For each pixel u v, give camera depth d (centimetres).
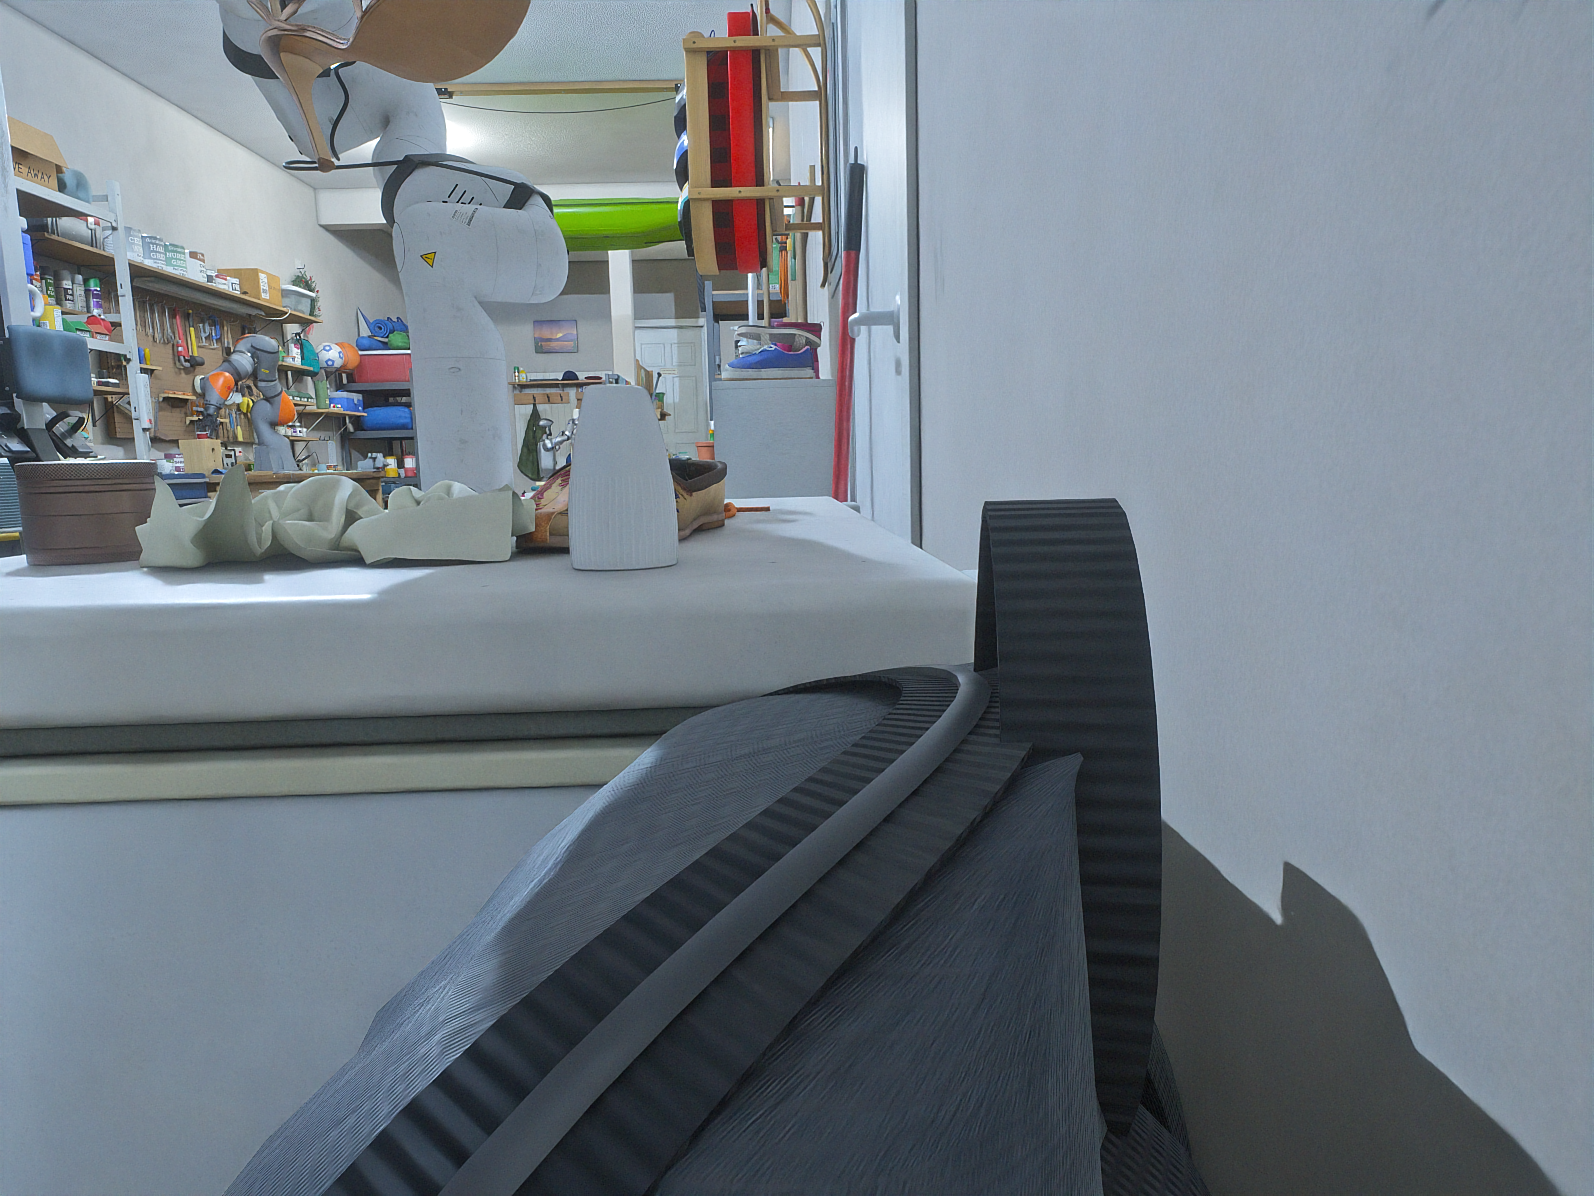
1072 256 58.6
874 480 173.3
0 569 51.6
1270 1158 37.8
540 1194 8.4
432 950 38.0
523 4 62.6
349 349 803.3
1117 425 51.9
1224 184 39.1
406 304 106.2
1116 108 50.6
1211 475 41.0
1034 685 13.8
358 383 830.0
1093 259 54.9
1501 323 24.6
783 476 230.9
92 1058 38.2
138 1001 38.0
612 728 38.2
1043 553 14.8
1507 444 24.5
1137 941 13.1
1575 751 22.7
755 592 36.7
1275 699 36.3
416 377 106.6
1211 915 42.3
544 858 17.8
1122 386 51.0
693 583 37.5
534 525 49.9
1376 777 30.3
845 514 81.8
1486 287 25.1
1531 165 23.5
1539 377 23.5
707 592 36.7
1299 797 34.9
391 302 959.7
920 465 120.0
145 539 49.2
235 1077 38.5
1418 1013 28.7
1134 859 13.1
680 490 58.2
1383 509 29.6
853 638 36.7
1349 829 31.8
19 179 388.1
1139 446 48.9
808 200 343.8
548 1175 8.5
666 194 809.7
